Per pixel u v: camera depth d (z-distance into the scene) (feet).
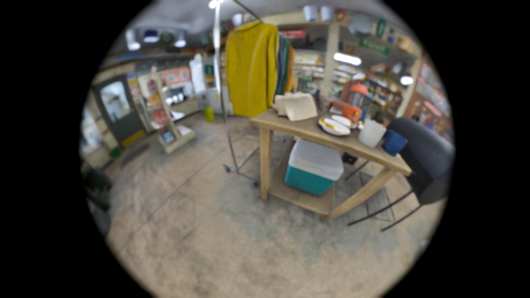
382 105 9.357
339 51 7.256
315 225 2.089
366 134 0.811
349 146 0.795
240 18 3.217
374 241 1.228
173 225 1.665
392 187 2.535
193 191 2.725
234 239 1.794
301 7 2.183
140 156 3.641
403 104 2.949
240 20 3.343
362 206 2.271
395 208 1.733
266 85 2.060
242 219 2.252
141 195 1.945
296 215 2.376
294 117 1.220
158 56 3.990
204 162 3.885
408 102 2.472
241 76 2.189
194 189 2.793
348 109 1.418
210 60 6.970
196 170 3.481
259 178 3.430
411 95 2.088
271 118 1.232
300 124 1.120
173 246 1.211
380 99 8.732
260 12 3.218
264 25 1.148
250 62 1.862
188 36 4.303
